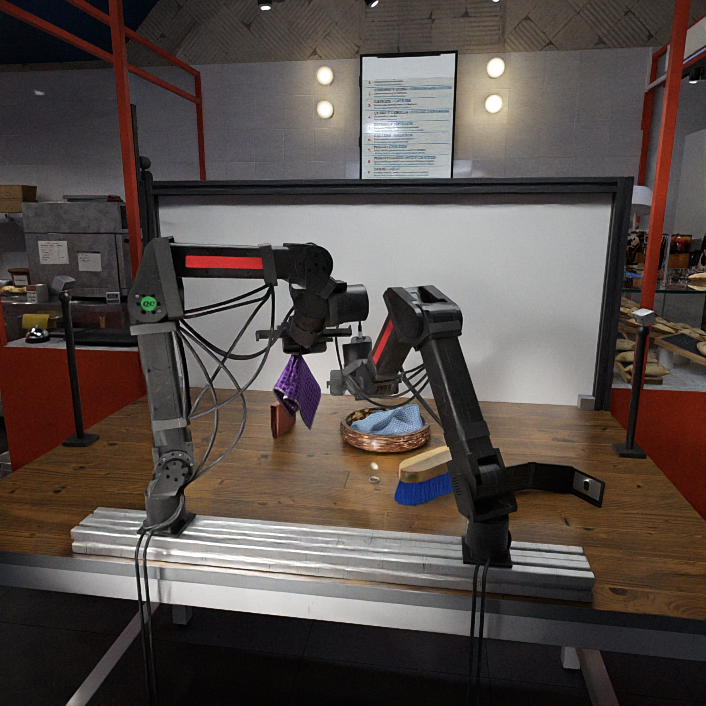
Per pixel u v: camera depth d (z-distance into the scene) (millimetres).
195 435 1431
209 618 2046
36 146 3935
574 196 1541
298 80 3584
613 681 1769
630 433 1307
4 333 2074
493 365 1677
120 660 1565
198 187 1662
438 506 1078
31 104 3874
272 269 867
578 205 1544
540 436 1428
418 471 1069
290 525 934
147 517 910
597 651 1589
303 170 3703
